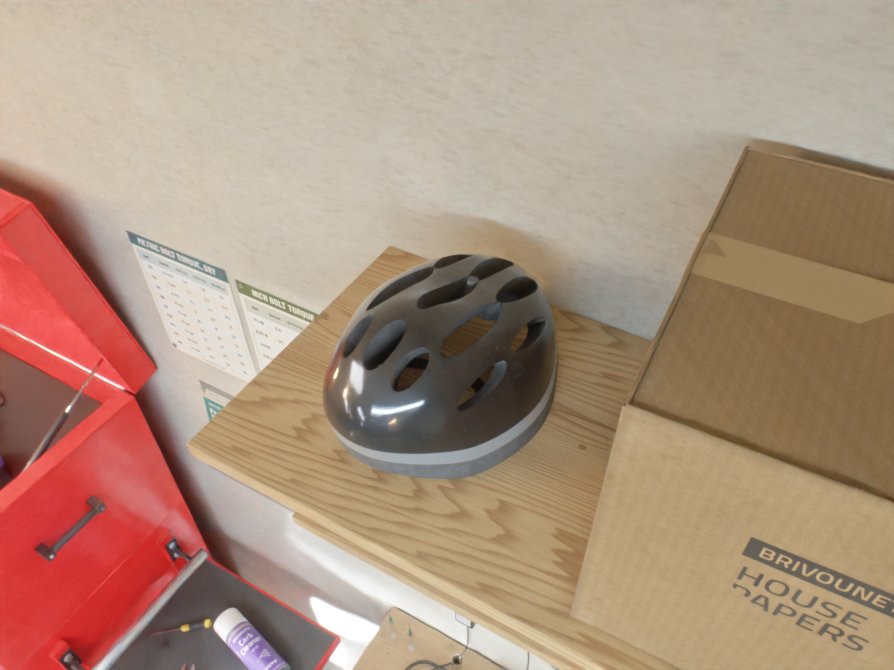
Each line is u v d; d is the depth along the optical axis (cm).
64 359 154.4
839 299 45.1
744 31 55.2
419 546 61.9
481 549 61.7
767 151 57.1
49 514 138.9
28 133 118.1
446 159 77.7
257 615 174.3
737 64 56.9
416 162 80.1
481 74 69.0
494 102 70.2
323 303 106.4
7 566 134.4
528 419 67.2
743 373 40.8
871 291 45.6
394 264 88.1
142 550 167.5
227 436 70.0
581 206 72.8
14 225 111.8
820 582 40.6
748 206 52.1
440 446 62.4
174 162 102.9
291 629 172.0
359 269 97.1
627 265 74.5
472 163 76.3
